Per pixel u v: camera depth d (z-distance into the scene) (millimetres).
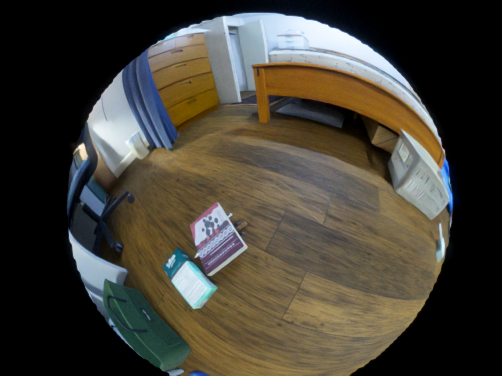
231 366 148
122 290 184
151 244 389
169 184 568
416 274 174
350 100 422
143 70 197
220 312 262
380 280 237
